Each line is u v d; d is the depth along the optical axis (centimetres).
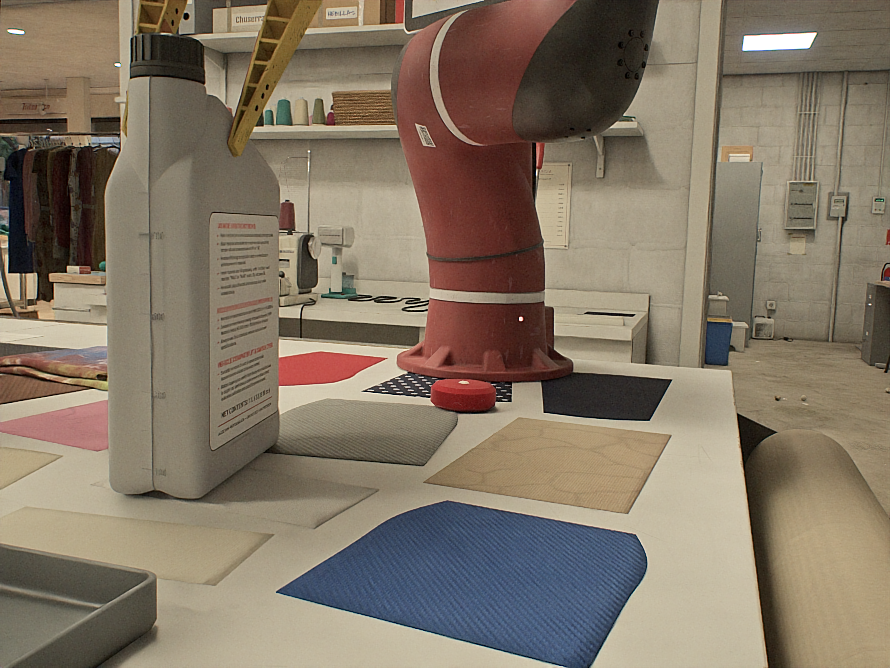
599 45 70.7
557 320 243.5
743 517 48.0
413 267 314.9
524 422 70.1
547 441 64.0
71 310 302.7
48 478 51.5
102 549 40.5
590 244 293.0
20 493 48.6
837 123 854.9
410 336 314.7
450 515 46.6
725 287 812.2
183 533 42.9
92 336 115.2
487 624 33.8
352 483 52.3
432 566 39.5
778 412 510.2
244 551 40.8
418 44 83.3
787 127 870.0
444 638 32.7
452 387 73.5
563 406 77.2
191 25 305.5
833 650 43.2
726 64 831.1
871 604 46.7
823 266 872.2
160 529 43.4
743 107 881.3
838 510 62.7
